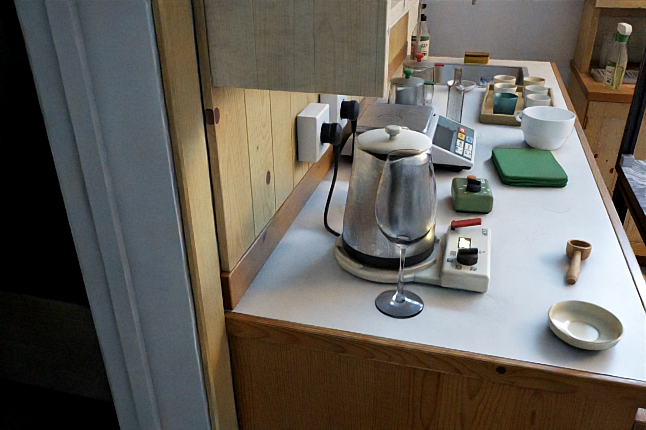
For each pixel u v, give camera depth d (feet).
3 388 6.243
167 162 2.021
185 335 2.401
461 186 3.535
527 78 5.703
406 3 2.513
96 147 2.025
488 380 2.360
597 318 2.508
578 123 5.039
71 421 5.821
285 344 2.572
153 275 2.291
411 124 4.135
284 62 2.034
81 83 1.919
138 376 2.545
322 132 3.305
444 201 3.645
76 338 2.995
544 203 3.609
